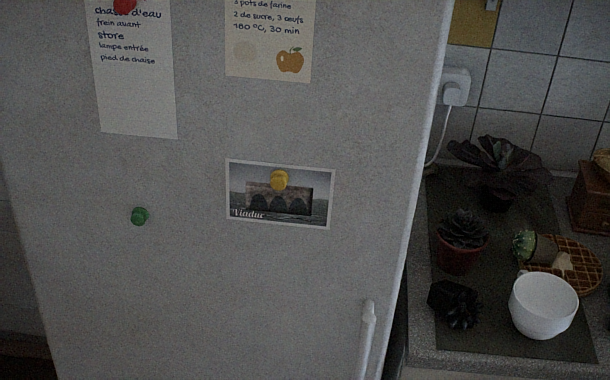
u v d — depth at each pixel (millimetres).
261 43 814
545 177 1491
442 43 794
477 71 1525
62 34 830
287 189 942
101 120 901
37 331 2250
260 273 1044
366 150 892
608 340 1247
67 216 1011
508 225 1496
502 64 1509
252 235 999
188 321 1126
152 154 928
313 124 876
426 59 806
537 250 1337
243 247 1015
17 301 2168
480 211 1530
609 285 1342
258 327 1118
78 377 1254
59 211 1007
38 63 858
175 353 1180
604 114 1556
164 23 809
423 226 1482
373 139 881
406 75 822
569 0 1404
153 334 1155
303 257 1015
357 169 911
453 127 1618
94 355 1208
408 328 1248
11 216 1944
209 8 793
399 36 792
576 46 1464
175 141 911
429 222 1489
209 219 988
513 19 1443
